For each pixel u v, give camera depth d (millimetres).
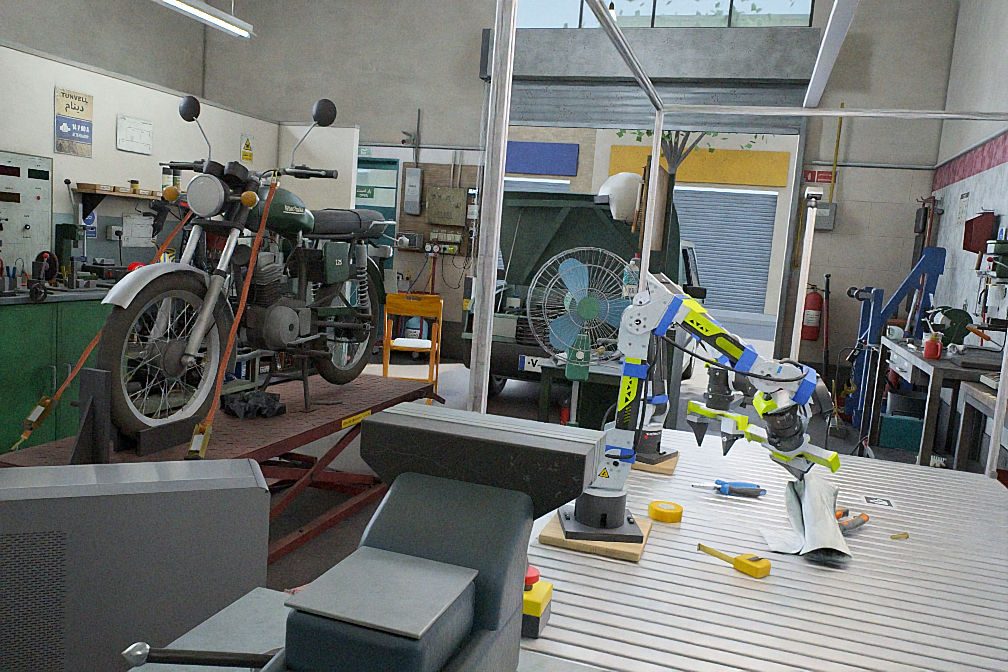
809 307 7076
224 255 2789
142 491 1780
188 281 2701
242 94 8930
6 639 1699
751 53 6942
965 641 1171
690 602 1225
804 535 1469
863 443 5083
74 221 4465
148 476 1884
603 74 7355
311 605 367
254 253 2796
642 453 1984
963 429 3240
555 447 477
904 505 1826
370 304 4031
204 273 2755
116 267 4695
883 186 6980
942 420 5567
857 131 7017
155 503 1782
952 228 5964
